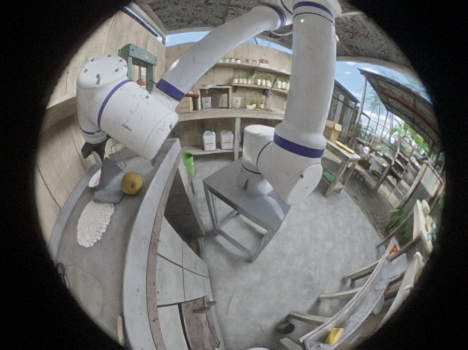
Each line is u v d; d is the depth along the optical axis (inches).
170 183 15.48
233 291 24.79
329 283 22.43
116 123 3.59
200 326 6.97
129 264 4.02
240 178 22.61
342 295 11.43
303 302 19.41
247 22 4.60
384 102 46.53
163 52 33.92
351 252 29.66
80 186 8.31
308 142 9.11
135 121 4.25
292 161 10.74
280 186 12.30
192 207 28.49
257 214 18.50
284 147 10.69
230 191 22.36
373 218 40.63
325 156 104.12
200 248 33.71
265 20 4.53
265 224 17.53
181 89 8.10
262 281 27.56
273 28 5.95
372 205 49.38
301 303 19.28
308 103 7.77
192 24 26.08
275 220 17.61
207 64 7.50
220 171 27.26
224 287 25.70
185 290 10.34
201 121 75.34
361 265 22.74
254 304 21.22
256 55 51.06
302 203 54.41
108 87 2.21
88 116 2.17
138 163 17.36
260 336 11.28
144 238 6.95
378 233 31.45
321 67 5.28
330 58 4.42
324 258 31.14
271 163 13.17
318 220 45.82
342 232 38.80
